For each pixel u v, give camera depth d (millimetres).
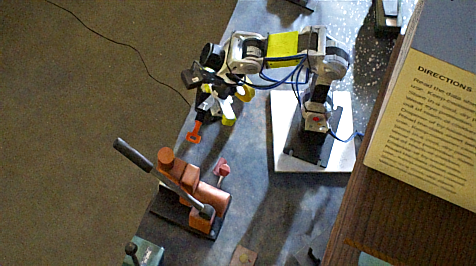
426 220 1169
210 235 2416
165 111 3601
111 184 3452
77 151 3498
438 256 1149
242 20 2723
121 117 3574
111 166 3483
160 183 2419
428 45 978
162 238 2414
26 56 3654
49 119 3545
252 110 2598
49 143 3503
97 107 3584
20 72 3622
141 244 2337
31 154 3477
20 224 3356
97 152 3503
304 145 2544
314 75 2376
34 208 3387
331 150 2544
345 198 2028
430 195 1184
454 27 991
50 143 3503
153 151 3524
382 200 1176
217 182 2495
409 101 1050
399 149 1134
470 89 990
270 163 2532
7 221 3357
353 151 2558
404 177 1179
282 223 2460
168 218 2427
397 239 1155
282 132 2565
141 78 3655
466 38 986
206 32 3771
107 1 3795
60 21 3736
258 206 2475
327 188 2514
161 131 3563
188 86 2274
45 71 3633
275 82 2418
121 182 3459
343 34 2731
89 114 3569
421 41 980
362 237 1152
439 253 1151
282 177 2517
